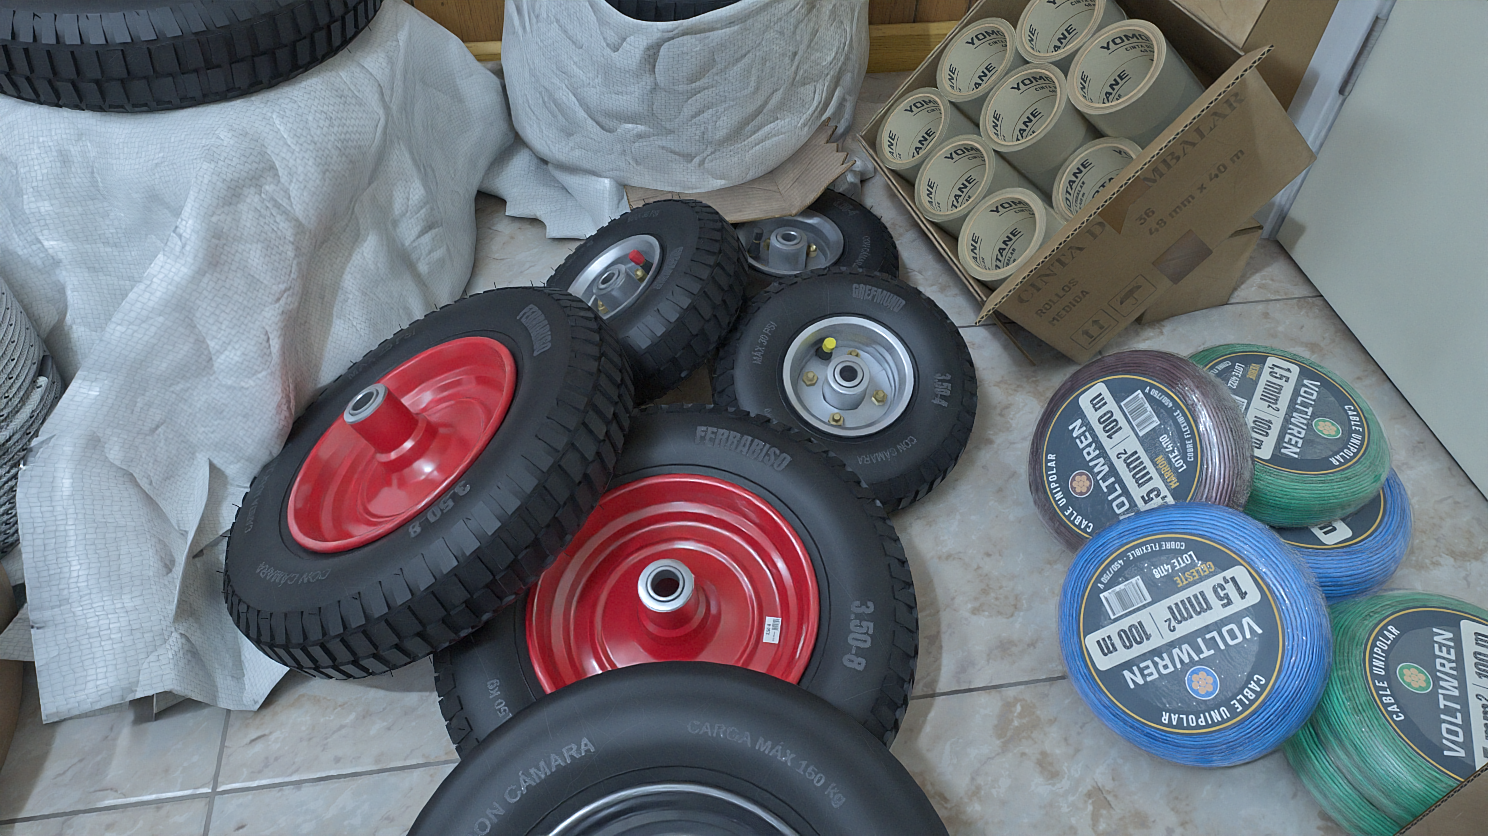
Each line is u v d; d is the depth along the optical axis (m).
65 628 0.763
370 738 0.817
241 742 0.811
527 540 0.711
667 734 0.635
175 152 0.859
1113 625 0.819
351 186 0.961
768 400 0.941
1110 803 0.804
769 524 0.816
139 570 0.788
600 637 0.797
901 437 0.932
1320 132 1.194
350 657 0.717
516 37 1.132
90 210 0.896
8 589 0.819
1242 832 0.793
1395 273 1.105
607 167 1.178
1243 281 1.244
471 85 1.153
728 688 0.647
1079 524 0.924
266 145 0.883
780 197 1.172
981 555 0.959
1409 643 0.773
